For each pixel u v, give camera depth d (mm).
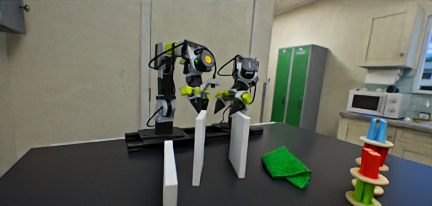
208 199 459
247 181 554
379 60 2010
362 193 479
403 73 2081
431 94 1904
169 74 792
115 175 536
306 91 2639
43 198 421
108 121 1193
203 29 1455
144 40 1224
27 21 925
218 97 679
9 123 916
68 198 427
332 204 474
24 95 961
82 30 1048
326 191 531
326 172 648
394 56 1911
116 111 1209
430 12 1900
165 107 772
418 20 1852
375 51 2045
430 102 1910
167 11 1285
